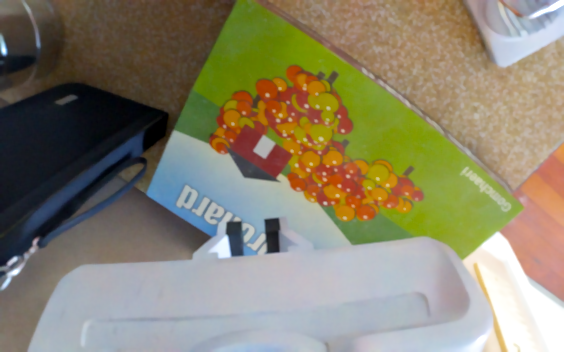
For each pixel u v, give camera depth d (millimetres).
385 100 242
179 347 115
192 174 309
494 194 261
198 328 123
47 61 311
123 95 342
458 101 281
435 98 284
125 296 135
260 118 269
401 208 285
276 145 278
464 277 130
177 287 141
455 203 272
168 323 125
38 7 279
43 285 279
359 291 135
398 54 272
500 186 256
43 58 302
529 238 1122
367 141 261
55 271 296
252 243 338
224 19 284
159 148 367
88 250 334
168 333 121
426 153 256
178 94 330
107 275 147
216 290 139
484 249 970
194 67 312
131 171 392
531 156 289
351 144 265
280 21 228
